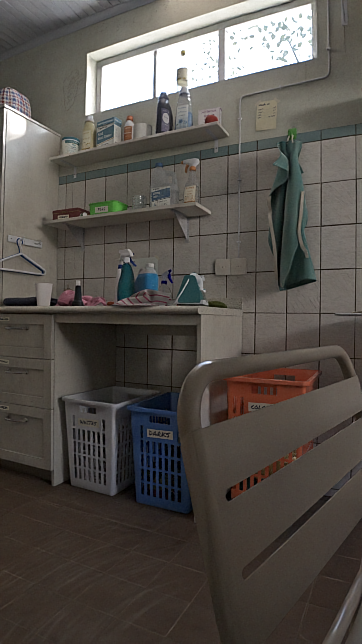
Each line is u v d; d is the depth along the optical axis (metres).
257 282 2.086
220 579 0.302
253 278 2.096
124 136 2.354
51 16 2.526
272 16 2.161
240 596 0.307
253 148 2.094
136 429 1.830
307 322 1.977
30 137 2.441
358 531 1.601
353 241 1.884
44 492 1.937
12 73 2.878
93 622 1.091
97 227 2.532
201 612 1.141
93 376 2.273
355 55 1.872
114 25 2.482
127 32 2.439
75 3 2.417
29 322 2.051
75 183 2.610
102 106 2.661
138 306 1.751
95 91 2.658
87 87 2.586
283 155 1.912
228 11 2.188
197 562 1.390
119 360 2.459
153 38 2.424
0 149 2.275
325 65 1.933
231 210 2.147
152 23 2.361
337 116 1.911
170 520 1.690
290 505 0.396
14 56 2.872
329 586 1.257
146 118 2.377
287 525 0.383
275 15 2.153
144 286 2.059
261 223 2.077
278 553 0.360
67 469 2.093
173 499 1.779
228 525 0.318
